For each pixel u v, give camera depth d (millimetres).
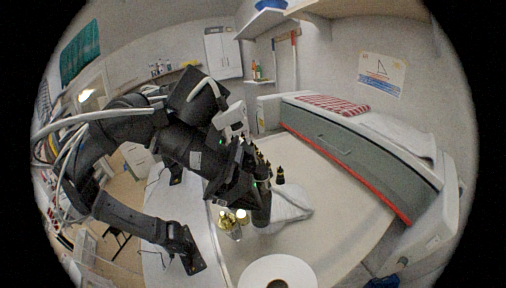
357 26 323
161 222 256
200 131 178
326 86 705
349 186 370
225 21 1479
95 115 51
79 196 78
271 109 712
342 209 311
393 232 191
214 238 296
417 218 140
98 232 758
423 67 139
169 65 1451
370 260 165
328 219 297
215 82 138
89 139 85
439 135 156
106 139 101
